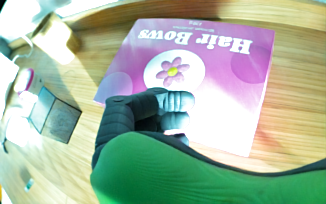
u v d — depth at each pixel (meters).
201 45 0.236
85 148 0.311
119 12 0.375
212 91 0.210
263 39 0.221
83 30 0.455
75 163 0.305
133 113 0.103
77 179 0.292
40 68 0.463
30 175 0.326
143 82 0.235
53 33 0.333
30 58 0.526
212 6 0.319
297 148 0.237
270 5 0.281
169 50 0.245
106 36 0.409
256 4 0.288
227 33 0.235
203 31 0.244
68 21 0.421
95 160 0.057
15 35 0.555
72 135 0.329
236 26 0.236
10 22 0.357
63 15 0.422
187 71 0.227
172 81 0.226
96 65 0.379
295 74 0.275
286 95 0.267
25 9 0.378
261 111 0.267
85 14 0.389
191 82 0.220
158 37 0.259
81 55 0.410
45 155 0.332
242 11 0.314
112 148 0.053
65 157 0.315
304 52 0.284
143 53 0.254
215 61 0.223
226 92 0.206
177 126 0.133
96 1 0.365
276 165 0.236
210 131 0.195
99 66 0.375
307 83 0.265
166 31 0.260
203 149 0.266
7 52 0.675
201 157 0.053
